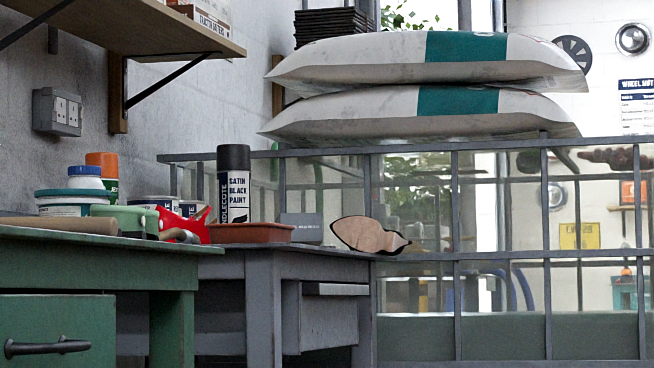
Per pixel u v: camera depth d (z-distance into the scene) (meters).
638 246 3.239
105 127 3.338
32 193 2.957
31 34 2.978
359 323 3.214
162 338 2.039
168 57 3.396
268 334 2.464
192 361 2.067
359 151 3.386
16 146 2.894
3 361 1.466
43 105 2.958
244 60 4.400
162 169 3.687
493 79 3.338
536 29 10.488
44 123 2.955
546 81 3.389
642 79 10.285
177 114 3.809
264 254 2.476
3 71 2.851
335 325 2.891
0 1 2.749
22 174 2.916
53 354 1.580
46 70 3.041
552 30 10.461
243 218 2.781
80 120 3.087
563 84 3.461
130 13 2.880
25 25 2.674
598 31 10.383
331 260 2.890
